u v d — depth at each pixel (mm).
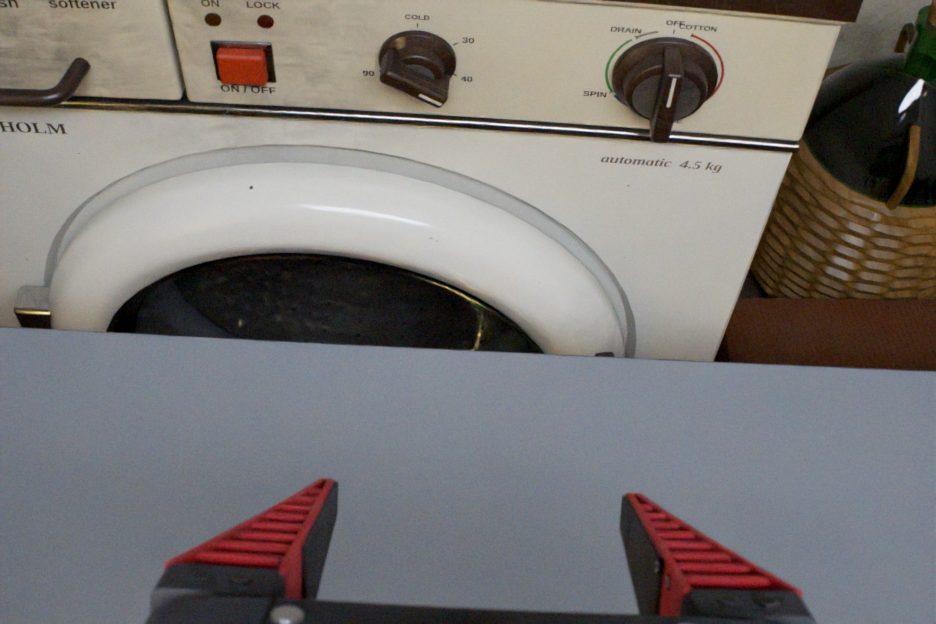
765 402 537
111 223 780
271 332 1193
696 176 743
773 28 627
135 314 874
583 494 509
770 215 1358
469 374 542
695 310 866
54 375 537
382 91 690
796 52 640
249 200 740
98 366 540
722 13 615
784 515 504
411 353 548
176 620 198
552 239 794
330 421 527
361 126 725
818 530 500
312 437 522
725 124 693
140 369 540
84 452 514
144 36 663
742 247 800
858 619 477
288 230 743
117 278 797
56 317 859
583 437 525
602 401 536
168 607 204
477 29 645
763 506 507
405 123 710
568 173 749
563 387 539
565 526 500
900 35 1337
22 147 760
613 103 685
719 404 536
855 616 478
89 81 696
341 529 497
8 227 836
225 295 1183
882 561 492
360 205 737
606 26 636
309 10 640
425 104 697
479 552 493
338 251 757
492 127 708
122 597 477
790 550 495
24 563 483
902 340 1237
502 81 677
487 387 539
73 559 485
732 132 698
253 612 199
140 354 544
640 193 760
